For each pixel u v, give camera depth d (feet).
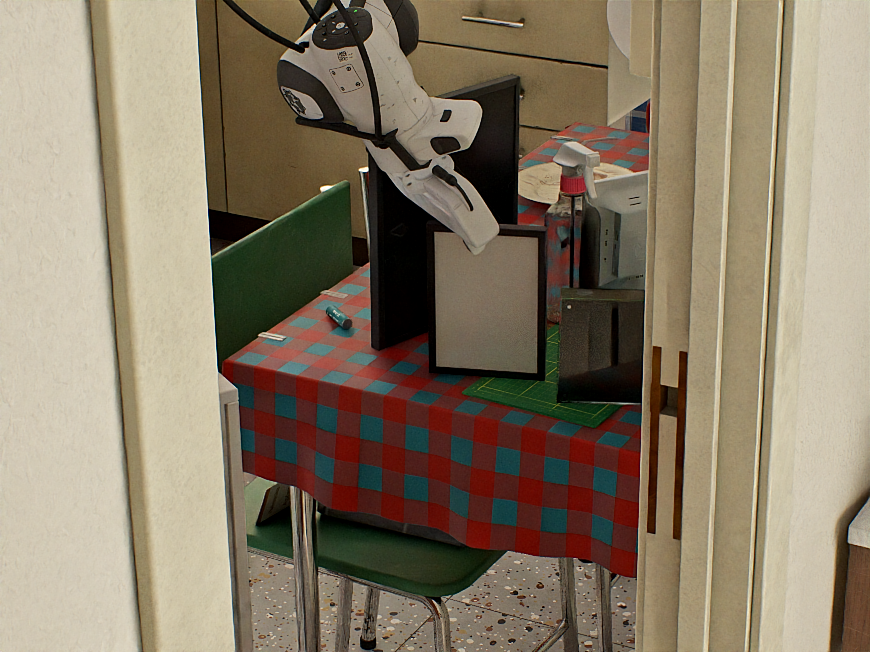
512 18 14.243
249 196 15.856
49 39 2.895
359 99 7.608
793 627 6.758
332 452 8.380
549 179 10.314
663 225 5.940
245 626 8.546
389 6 7.893
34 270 2.960
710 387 6.017
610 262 8.857
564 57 14.164
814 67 5.764
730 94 5.670
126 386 3.183
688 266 5.950
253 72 15.423
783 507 6.270
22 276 2.938
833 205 6.295
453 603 11.529
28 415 3.009
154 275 3.153
